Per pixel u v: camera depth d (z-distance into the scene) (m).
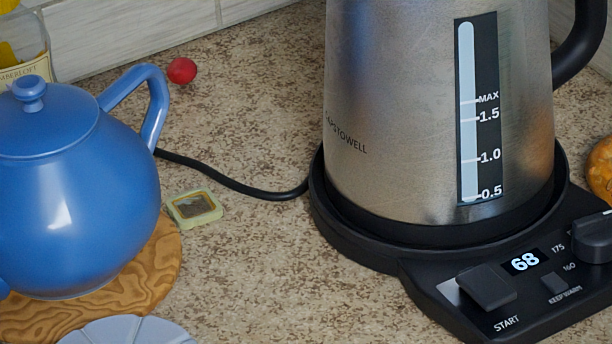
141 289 0.973
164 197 1.066
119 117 1.150
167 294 0.982
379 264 0.975
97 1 1.162
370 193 0.961
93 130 0.924
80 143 0.914
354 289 0.975
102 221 0.917
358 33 0.902
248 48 1.218
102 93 0.989
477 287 0.913
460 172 0.931
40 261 0.912
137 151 0.955
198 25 1.226
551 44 1.195
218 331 0.951
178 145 1.115
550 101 0.963
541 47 0.926
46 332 0.945
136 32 1.197
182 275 0.997
